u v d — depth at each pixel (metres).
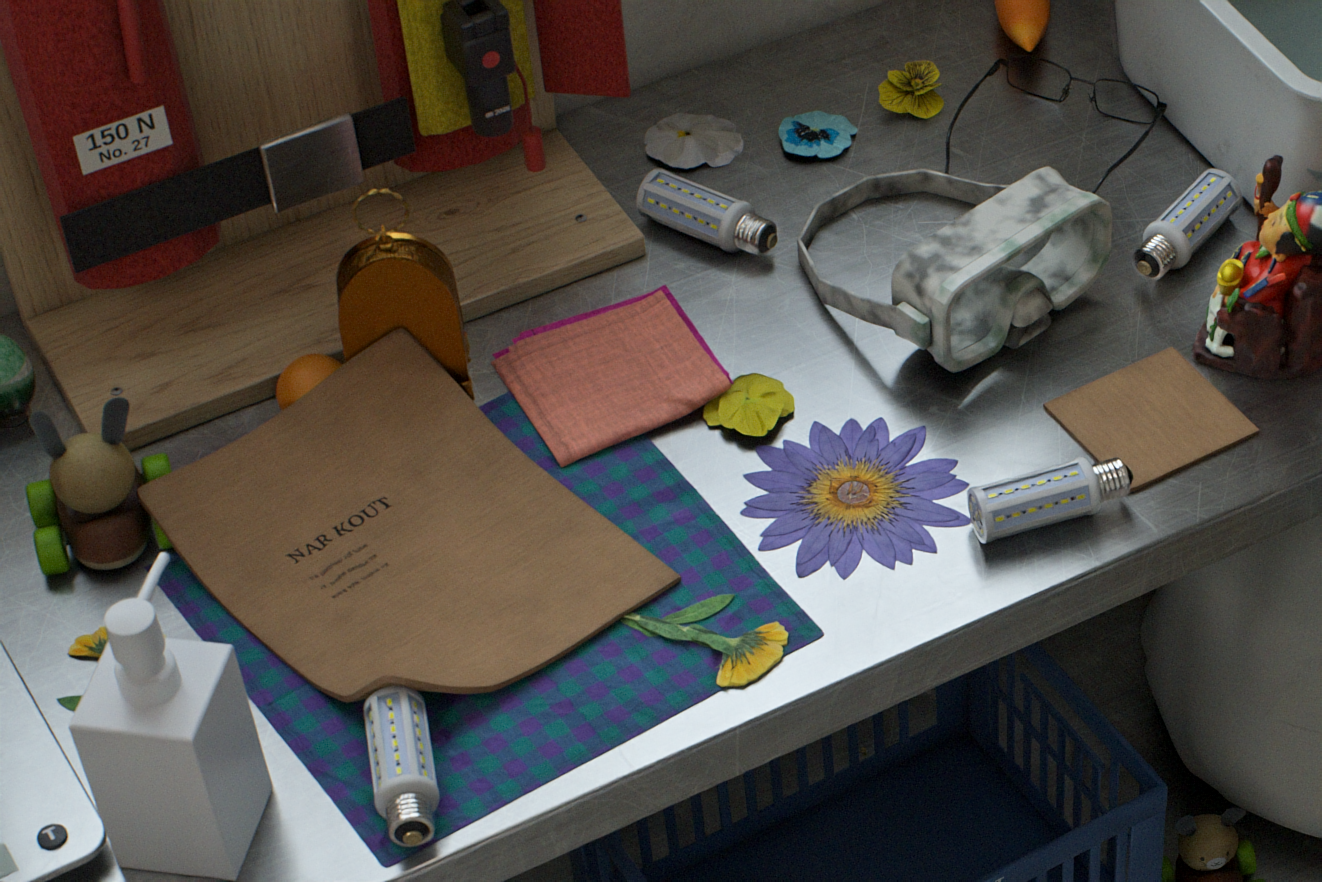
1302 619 2.397
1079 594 1.852
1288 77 1.925
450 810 1.696
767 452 1.904
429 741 1.701
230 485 1.837
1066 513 1.849
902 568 1.838
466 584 1.810
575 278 2.009
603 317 1.977
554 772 1.718
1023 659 2.742
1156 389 1.951
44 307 1.947
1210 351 1.971
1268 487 1.896
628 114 2.139
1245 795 2.560
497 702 1.753
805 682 1.772
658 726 1.745
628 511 1.863
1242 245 1.989
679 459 1.898
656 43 2.147
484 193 2.046
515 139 2.000
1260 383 1.963
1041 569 1.841
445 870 1.684
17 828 1.655
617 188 2.081
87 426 1.878
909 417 1.930
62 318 1.948
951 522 1.866
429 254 1.850
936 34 2.215
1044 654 2.448
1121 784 2.644
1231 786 2.560
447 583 1.811
